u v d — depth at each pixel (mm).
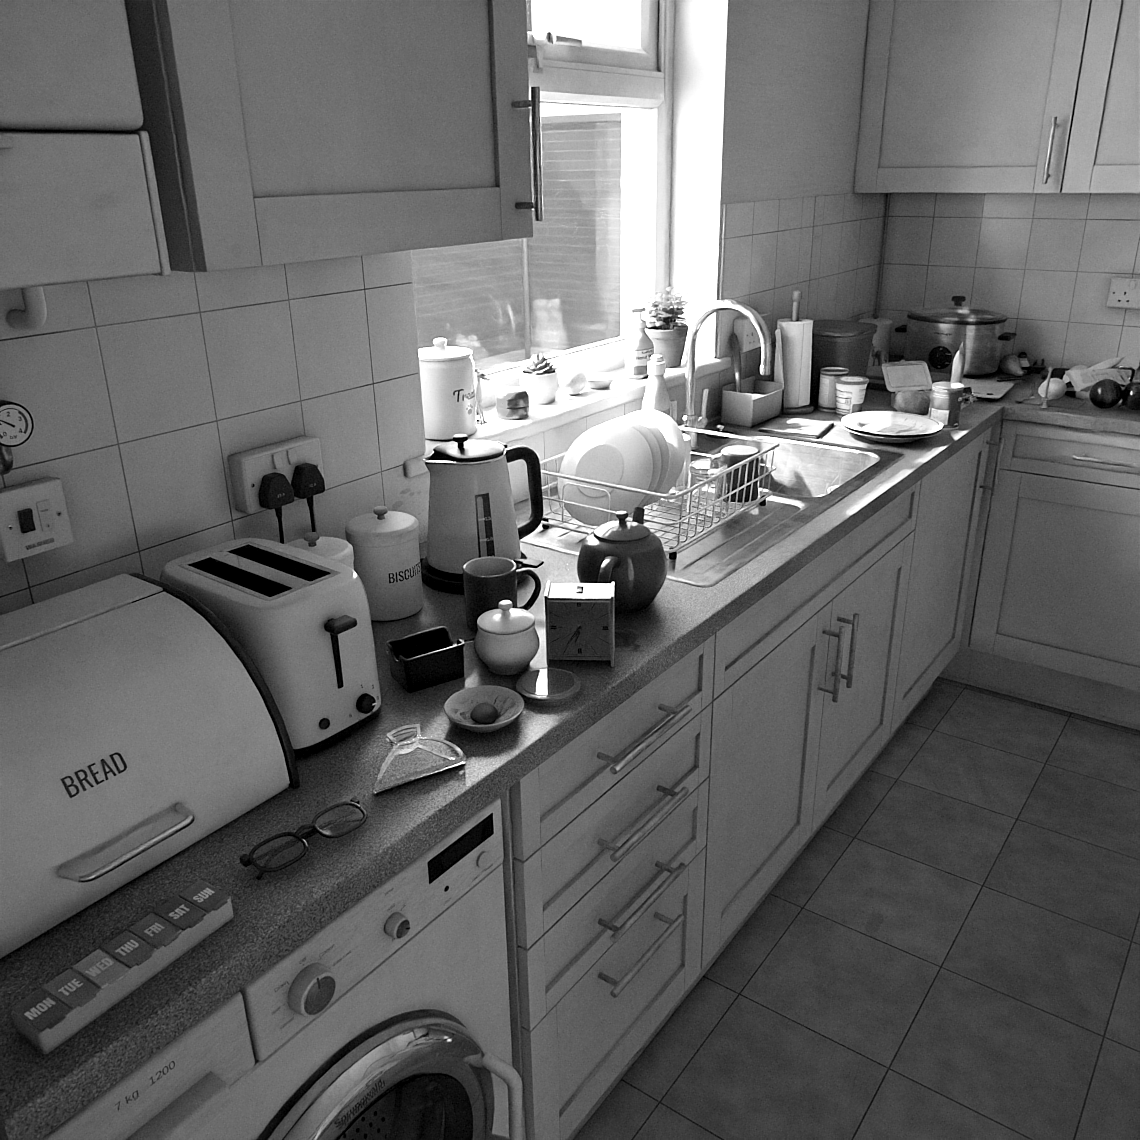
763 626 1762
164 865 987
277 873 973
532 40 1997
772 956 2087
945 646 2908
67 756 929
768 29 2463
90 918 919
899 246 3339
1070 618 2844
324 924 955
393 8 1157
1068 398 2803
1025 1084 1789
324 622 1134
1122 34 2571
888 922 2174
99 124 921
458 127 1280
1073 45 2634
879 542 2191
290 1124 1015
